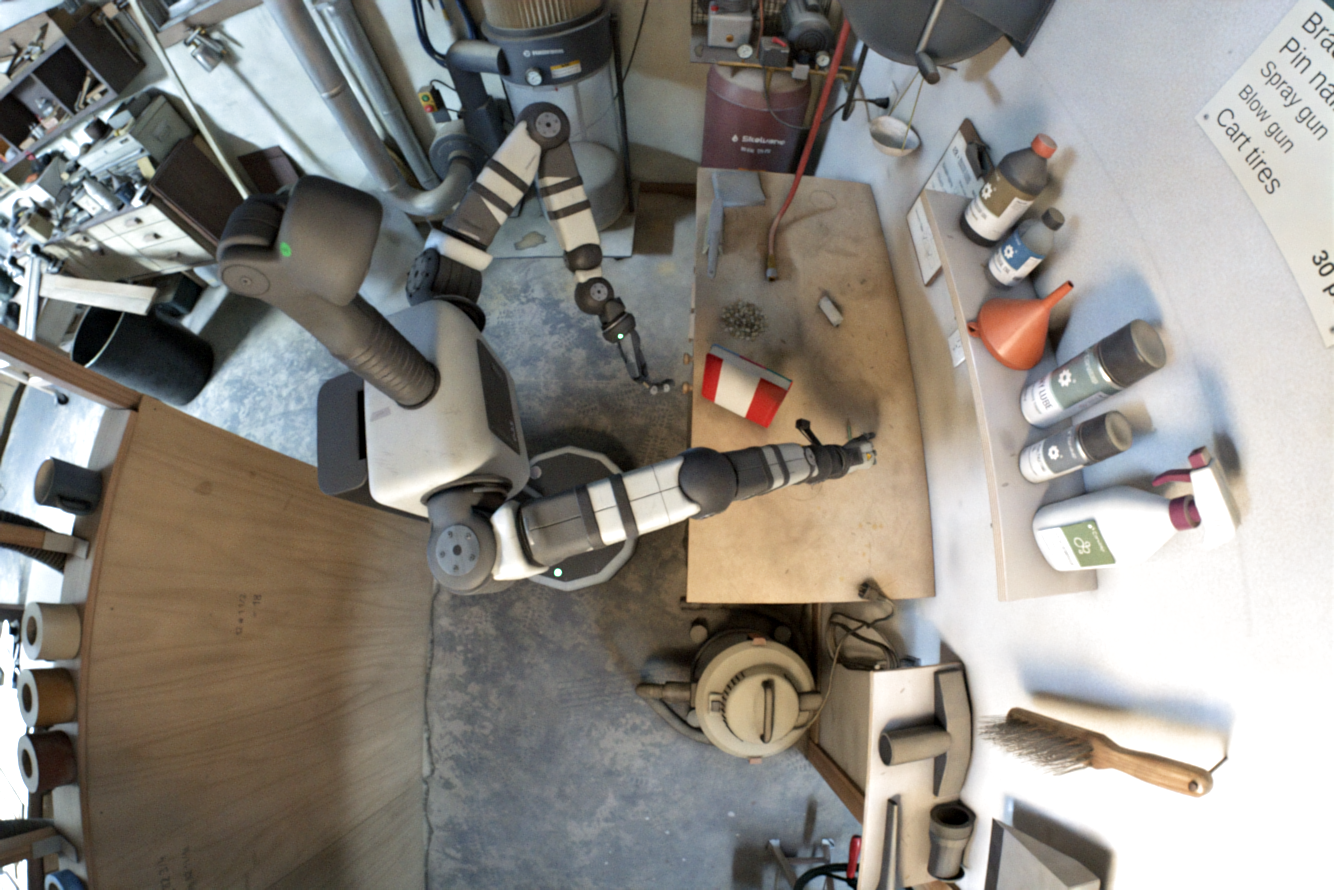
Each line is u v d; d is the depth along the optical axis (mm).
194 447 662
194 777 533
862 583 884
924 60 554
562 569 1509
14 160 1000
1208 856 200
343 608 1133
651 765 1501
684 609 1678
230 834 568
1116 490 371
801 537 915
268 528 867
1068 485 505
